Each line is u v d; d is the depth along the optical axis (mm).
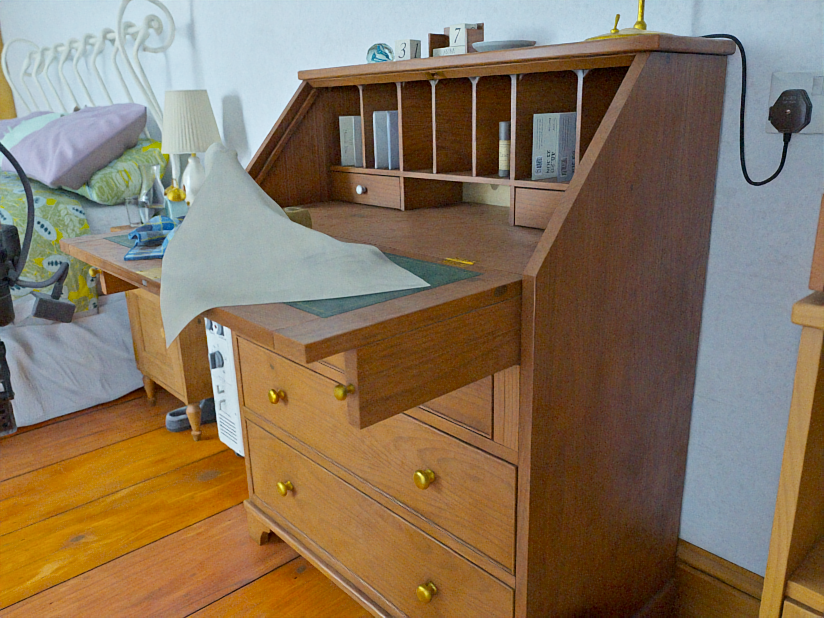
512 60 1005
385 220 1232
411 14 1488
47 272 2062
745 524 1156
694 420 1186
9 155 738
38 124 2615
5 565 1498
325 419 1212
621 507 1048
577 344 868
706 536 1218
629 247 908
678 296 1037
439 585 1057
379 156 1381
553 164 1130
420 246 998
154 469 1881
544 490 884
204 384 1990
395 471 1081
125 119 2247
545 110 1132
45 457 1965
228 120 2204
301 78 1416
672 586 1234
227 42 2103
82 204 2284
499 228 1120
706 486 1196
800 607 683
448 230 1116
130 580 1438
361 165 1452
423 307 699
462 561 1000
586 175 809
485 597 977
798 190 983
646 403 1035
